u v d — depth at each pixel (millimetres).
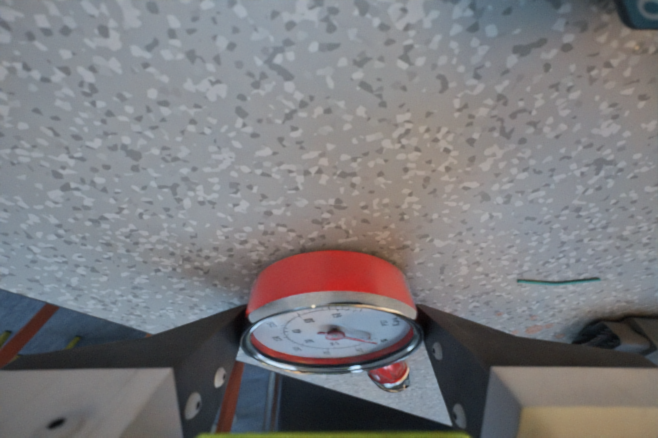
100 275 124
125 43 72
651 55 79
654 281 145
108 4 67
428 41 75
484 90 83
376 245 120
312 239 116
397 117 87
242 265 124
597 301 154
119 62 74
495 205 110
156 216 106
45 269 120
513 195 107
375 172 98
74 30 70
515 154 96
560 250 127
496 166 99
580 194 108
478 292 144
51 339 1526
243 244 116
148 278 126
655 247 129
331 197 104
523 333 172
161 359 73
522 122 89
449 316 110
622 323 158
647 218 118
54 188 96
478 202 108
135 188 98
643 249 129
